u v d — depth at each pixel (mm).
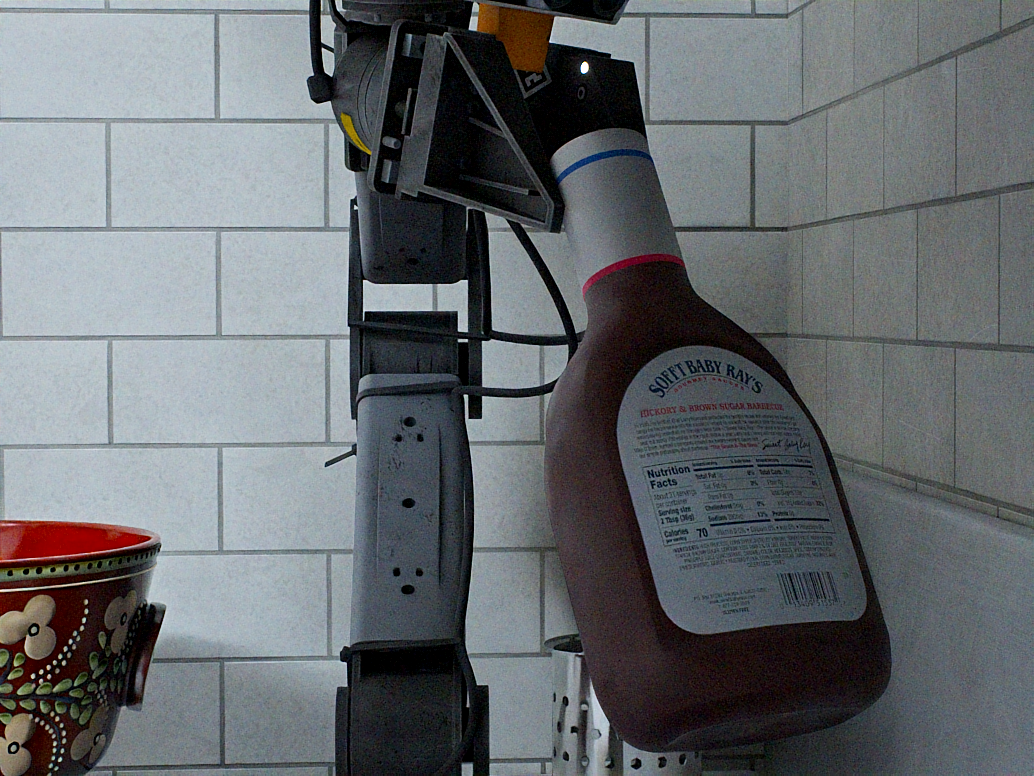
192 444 1515
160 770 1521
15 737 1165
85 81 1501
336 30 1042
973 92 1087
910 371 1211
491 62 878
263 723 1526
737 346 814
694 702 739
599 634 759
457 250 1229
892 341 1250
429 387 1231
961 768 1037
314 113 1514
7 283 1501
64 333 1506
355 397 1266
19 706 1162
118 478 1512
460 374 1281
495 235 1527
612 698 756
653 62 1531
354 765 1078
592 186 835
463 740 1076
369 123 970
